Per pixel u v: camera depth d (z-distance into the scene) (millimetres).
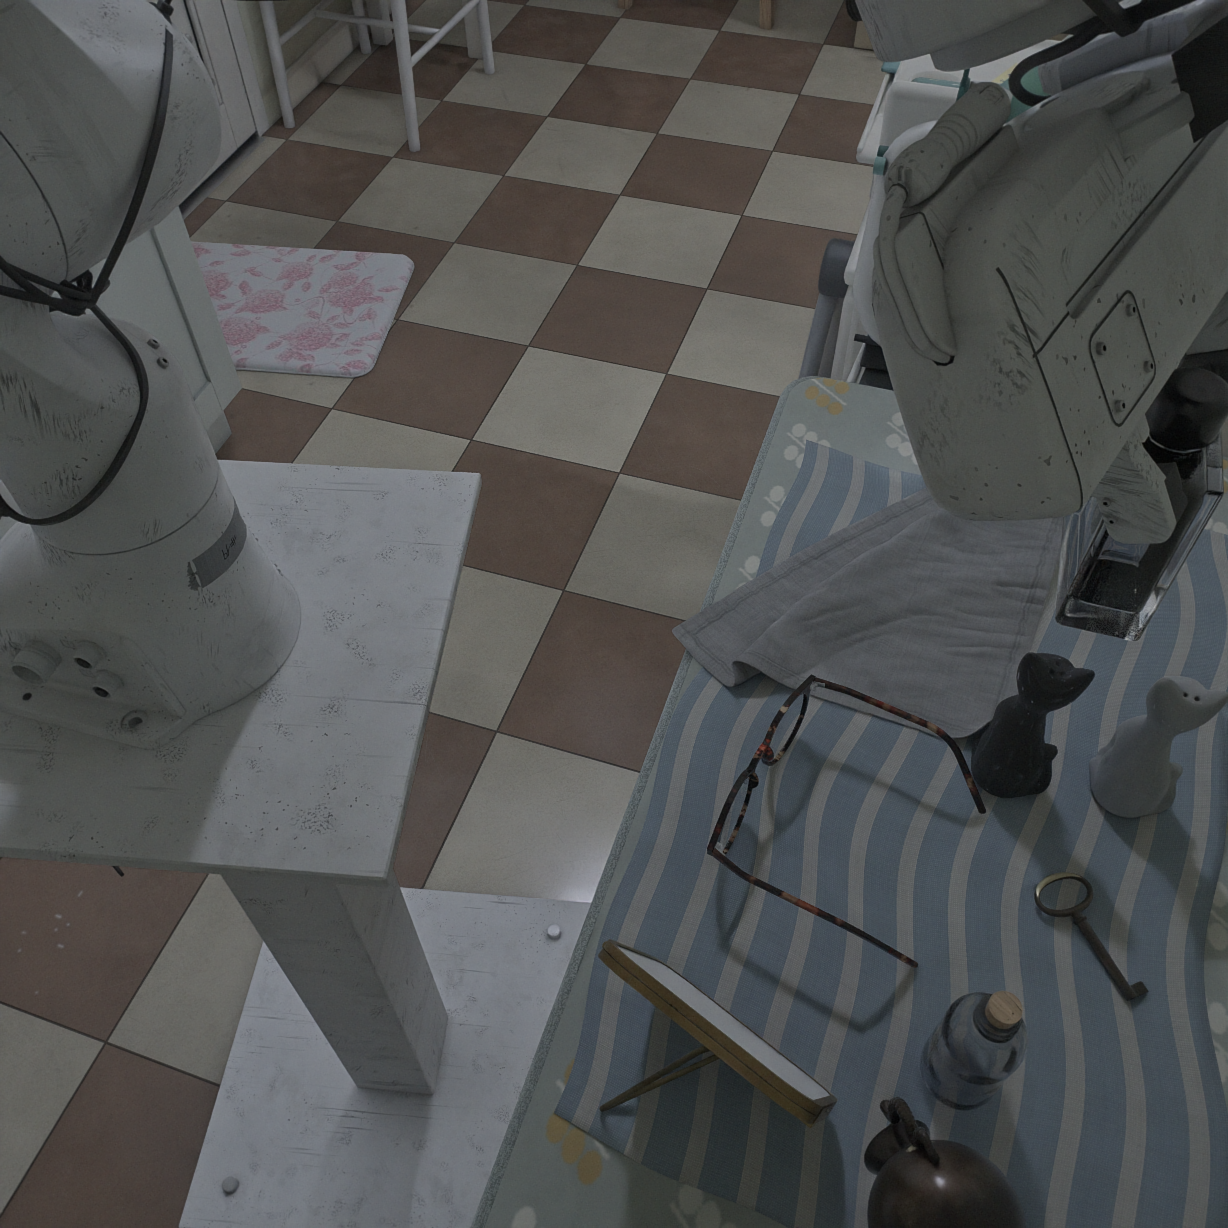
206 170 574
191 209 2740
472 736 1773
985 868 665
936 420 268
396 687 740
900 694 742
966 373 256
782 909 652
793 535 834
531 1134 578
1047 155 256
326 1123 1405
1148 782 656
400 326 2434
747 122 2947
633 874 667
